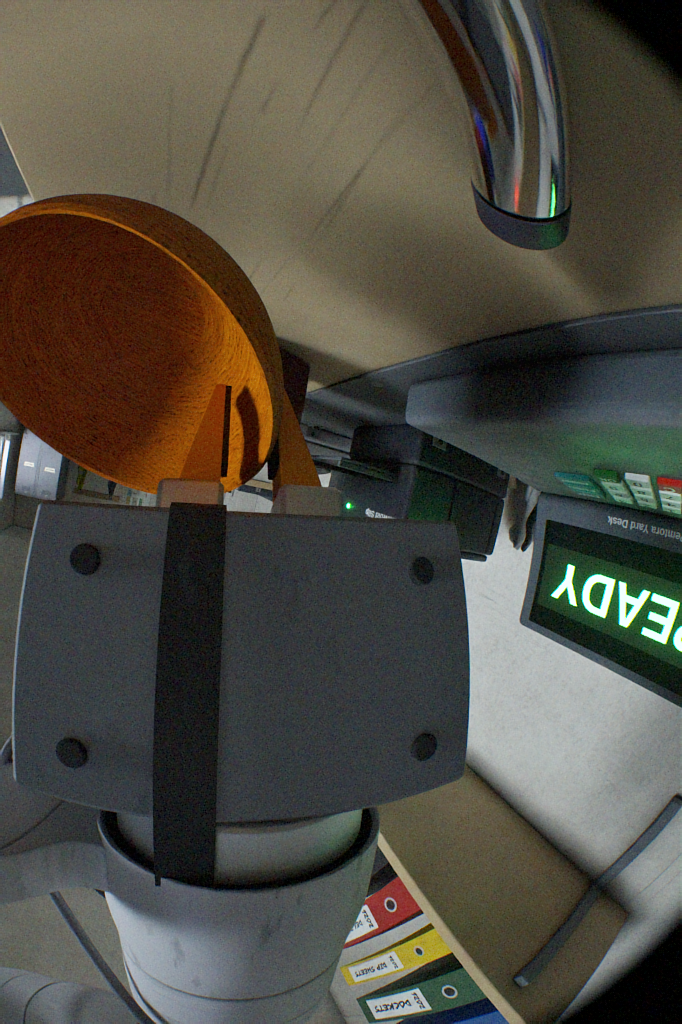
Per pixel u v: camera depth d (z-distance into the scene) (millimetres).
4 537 3954
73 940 290
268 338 68
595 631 183
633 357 54
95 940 322
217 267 54
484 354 134
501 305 93
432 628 58
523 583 462
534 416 113
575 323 71
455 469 328
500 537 542
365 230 87
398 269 103
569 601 225
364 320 157
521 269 67
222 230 108
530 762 294
